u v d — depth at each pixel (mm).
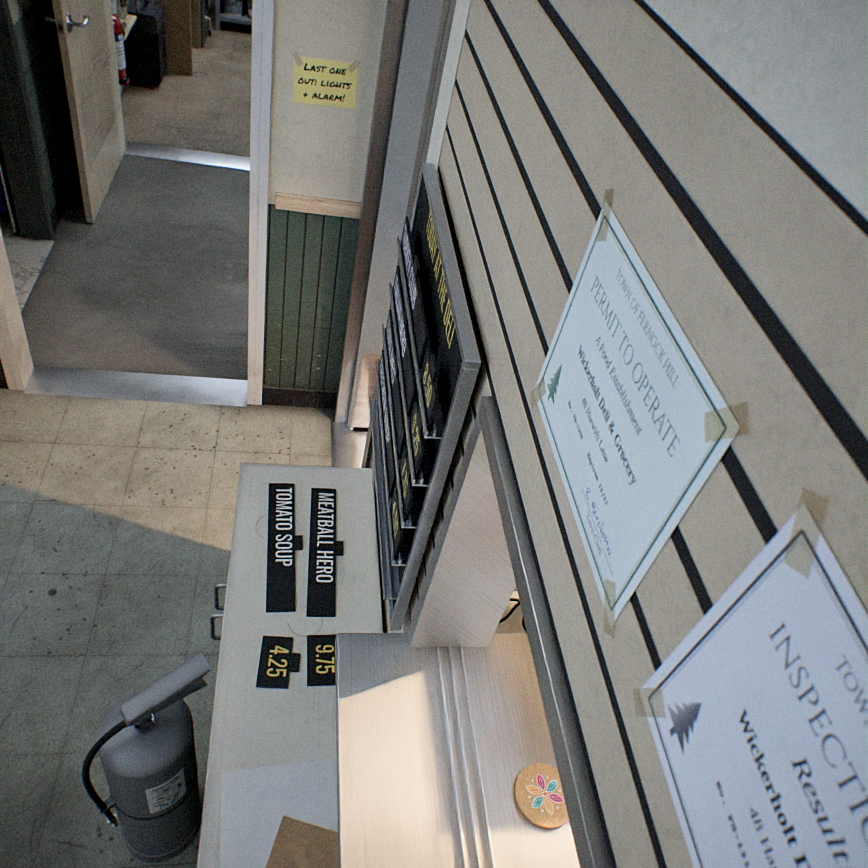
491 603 1223
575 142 706
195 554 2688
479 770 1163
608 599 579
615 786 556
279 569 1650
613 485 581
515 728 1231
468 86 1153
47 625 2401
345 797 1106
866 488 338
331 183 2609
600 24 665
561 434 691
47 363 3242
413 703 1229
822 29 384
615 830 553
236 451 3075
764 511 408
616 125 620
